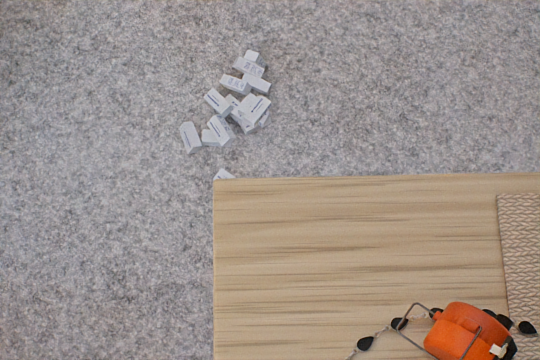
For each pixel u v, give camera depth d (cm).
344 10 157.5
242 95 152.4
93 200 146.6
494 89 152.8
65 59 154.5
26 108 151.6
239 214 66.7
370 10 157.5
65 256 143.7
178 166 148.5
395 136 150.1
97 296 141.7
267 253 65.8
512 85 153.0
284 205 67.0
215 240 66.2
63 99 152.2
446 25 156.6
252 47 155.2
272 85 153.0
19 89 152.7
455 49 155.1
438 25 156.6
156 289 142.1
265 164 148.6
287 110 151.6
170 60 154.4
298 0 158.1
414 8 157.6
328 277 65.3
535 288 64.7
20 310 141.0
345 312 64.5
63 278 142.6
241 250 65.9
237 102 150.3
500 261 65.6
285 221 66.6
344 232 66.3
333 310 64.5
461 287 65.0
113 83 153.1
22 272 142.9
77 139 149.9
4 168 148.3
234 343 63.8
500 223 66.2
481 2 158.0
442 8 157.6
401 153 149.2
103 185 147.4
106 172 148.1
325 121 151.0
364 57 154.6
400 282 65.2
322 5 157.8
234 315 64.4
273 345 63.7
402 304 64.7
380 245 66.0
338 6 157.7
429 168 148.4
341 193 67.2
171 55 154.7
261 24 156.6
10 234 144.8
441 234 66.3
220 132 146.7
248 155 149.1
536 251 65.5
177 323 140.4
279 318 64.3
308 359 63.4
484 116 151.3
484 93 152.6
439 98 152.3
